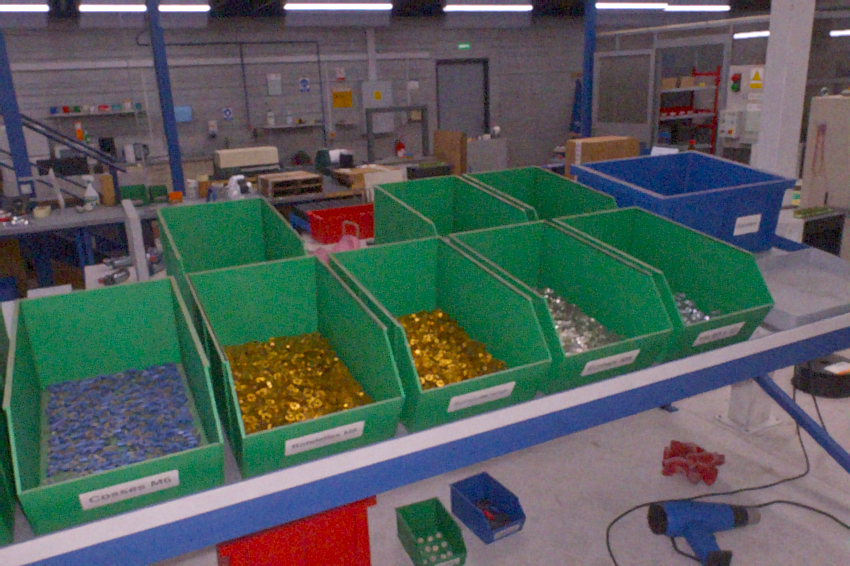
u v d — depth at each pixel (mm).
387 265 1186
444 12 11080
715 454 1744
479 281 1102
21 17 8652
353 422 858
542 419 985
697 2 11563
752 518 1520
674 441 1800
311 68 10446
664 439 1907
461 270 1152
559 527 1560
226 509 803
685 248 1294
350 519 1323
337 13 10344
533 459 1837
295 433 822
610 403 1039
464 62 11627
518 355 1032
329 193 6206
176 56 9595
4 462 775
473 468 1807
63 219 5469
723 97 7970
